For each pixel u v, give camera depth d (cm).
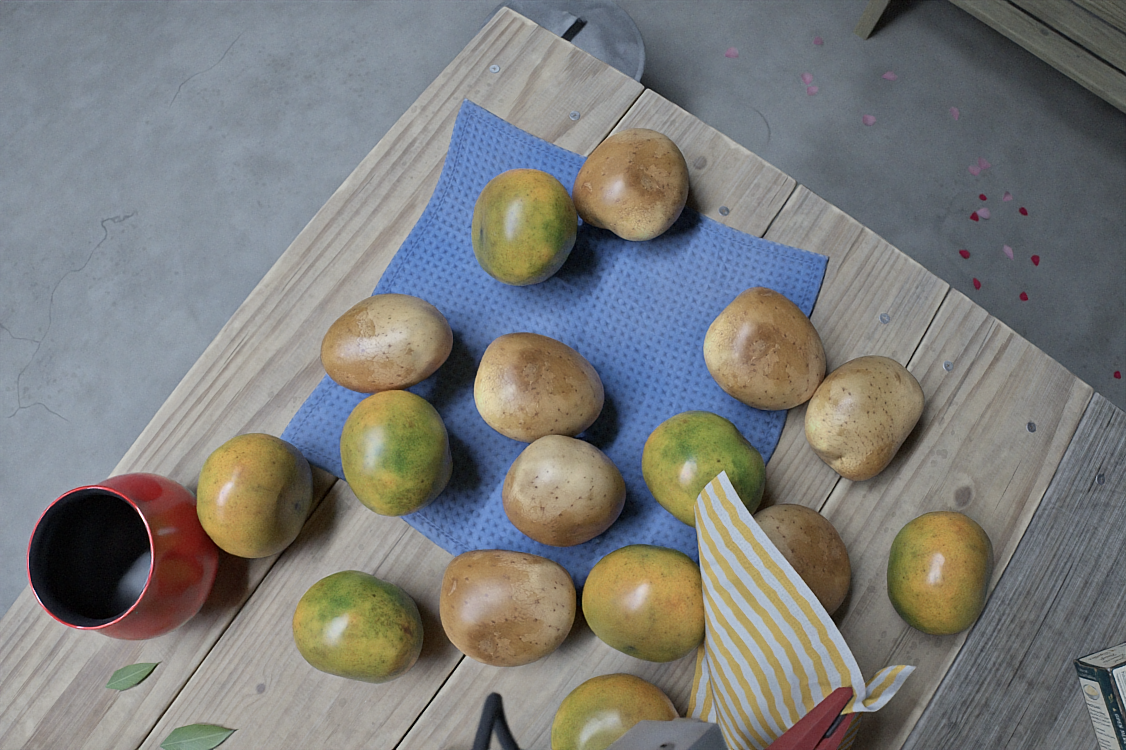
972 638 47.3
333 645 39.8
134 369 143.7
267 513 42.7
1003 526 49.0
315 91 158.2
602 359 51.6
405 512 44.0
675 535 48.8
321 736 45.9
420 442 42.9
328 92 158.1
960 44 162.3
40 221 151.3
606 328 52.1
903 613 43.7
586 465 42.0
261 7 163.8
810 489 49.7
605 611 41.6
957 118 157.3
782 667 36.7
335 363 45.1
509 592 42.1
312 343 52.0
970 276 148.7
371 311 45.7
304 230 54.0
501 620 41.9
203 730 45.5
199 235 150.3
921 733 45.9
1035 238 150.9
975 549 41.8
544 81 56.8
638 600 40.6
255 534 42.6
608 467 43.1
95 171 154.1
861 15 163.7
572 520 42.6
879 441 44.7
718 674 39.6
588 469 42.0
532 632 42.2
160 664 46.8
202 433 50.5
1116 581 48.1
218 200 152.2
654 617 40.4
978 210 152.0
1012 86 159.8
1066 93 159.7
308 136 155.6
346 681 46.7
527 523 43.5
